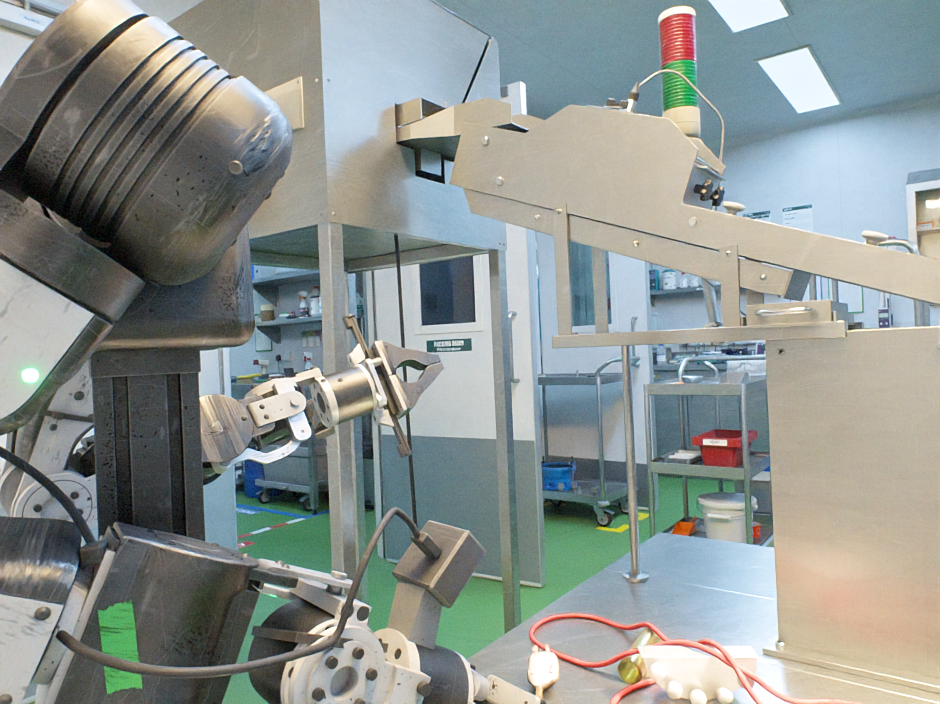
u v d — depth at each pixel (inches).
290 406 26.05
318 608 14.19
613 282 168.99
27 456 20.20
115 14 10.52
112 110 10.16
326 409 27.98
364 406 28.41
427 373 30.46
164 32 11.03
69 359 10.63
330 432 31.02
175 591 11.85
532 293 116.15
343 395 27.77
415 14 50.94
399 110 48.75
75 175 10.43
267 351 223.82
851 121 193.75
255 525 167.06
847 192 194.77
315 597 14.33
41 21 85.05
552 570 124.25
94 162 10.40
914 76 168.04
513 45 141.23
